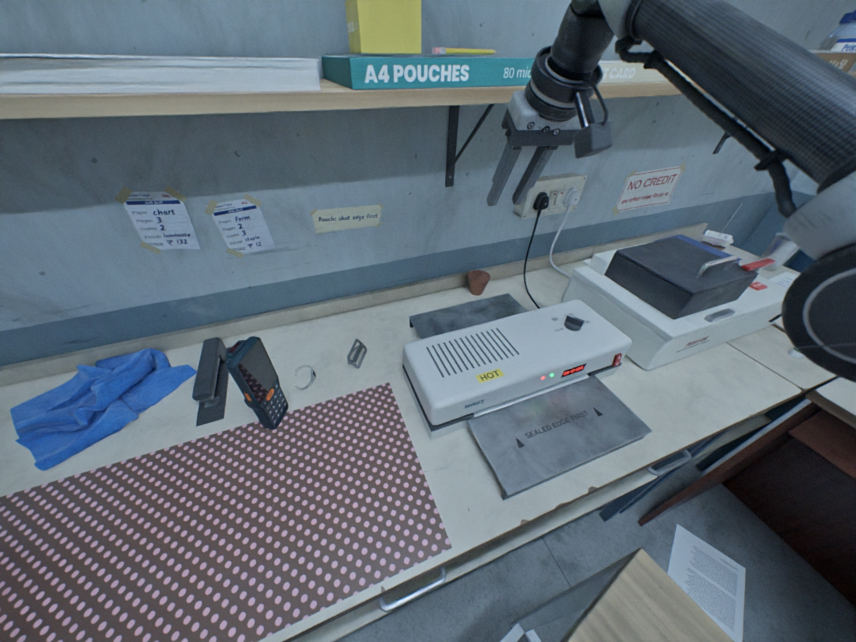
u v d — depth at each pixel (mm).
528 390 574
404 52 427
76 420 576
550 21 611
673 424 592
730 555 1163
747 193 1206
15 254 541
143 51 452
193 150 538
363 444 555
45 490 496
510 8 575
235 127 539
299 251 714
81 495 490
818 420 682
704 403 628
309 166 615
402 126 631
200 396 577
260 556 431
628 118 809
